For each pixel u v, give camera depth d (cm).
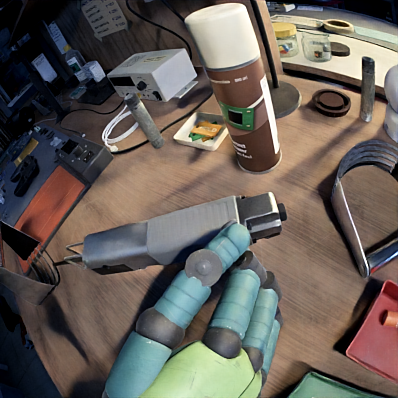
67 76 107.0
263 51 39.3
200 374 8.0
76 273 31.4
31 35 89.8
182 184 33.6
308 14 60.1
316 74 41.0
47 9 55.1
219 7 16.8
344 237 22.3
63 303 29.2
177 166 35.8
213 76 20.8
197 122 39.9
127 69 47.9
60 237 36.7
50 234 36.9
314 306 19.9
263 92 21.9
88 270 31.0
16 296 33.3
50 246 36.5
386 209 21.6
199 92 45.7
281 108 34.6
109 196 37.5
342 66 37.8
